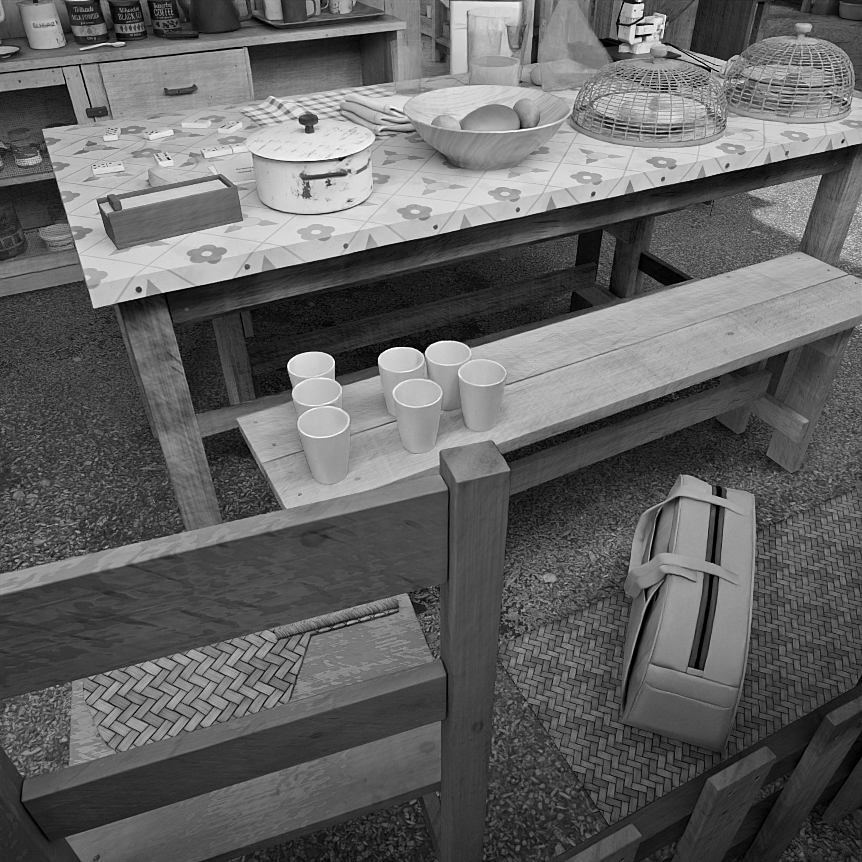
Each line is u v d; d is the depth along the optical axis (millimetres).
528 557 1656
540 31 4221
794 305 1616
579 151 1432
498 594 564
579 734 1325
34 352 2347
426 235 1214
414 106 1402
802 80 1523
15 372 2259
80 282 2720
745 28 2765
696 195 1519
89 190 1295
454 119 1328
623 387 1381
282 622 521
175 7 2499
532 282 2177
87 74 2376
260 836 753
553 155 1415
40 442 1992
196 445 1295
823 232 1769
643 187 1366
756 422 2030
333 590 518
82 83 2384
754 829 1057
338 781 796
